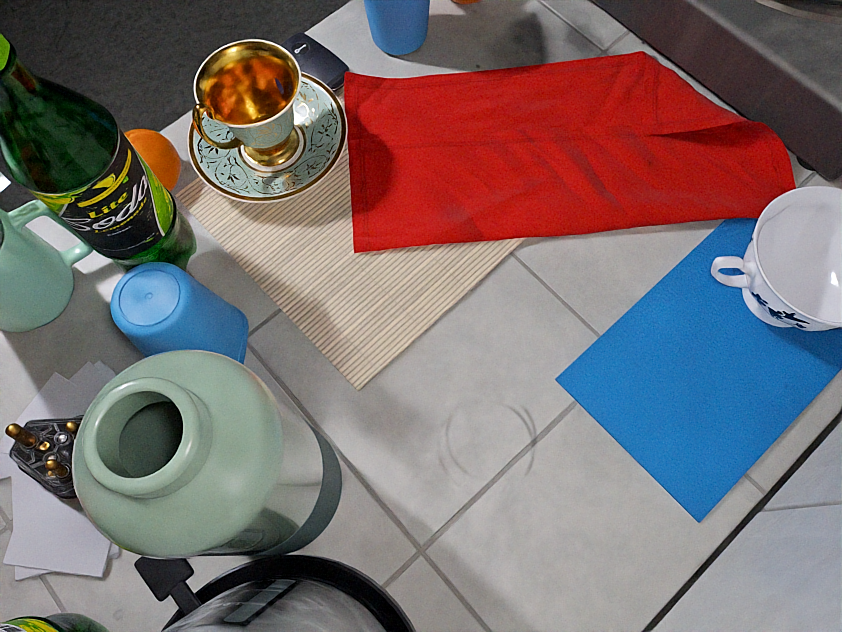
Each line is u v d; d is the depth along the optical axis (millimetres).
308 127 520
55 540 423
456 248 491
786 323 429
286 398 458
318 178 487
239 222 503
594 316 475
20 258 415
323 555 421
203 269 494
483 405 453
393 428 449
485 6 580
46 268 442
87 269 496
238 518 245
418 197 505
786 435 442
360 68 558
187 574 380
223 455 241
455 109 539
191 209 508
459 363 464
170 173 493
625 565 415
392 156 519
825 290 454
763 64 466
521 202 499
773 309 418
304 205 507
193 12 1624
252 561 399
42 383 465
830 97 446
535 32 567
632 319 470
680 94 527
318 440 366
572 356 464
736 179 510
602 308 477
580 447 442
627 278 485
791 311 406
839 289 448
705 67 508
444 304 476
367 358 462
